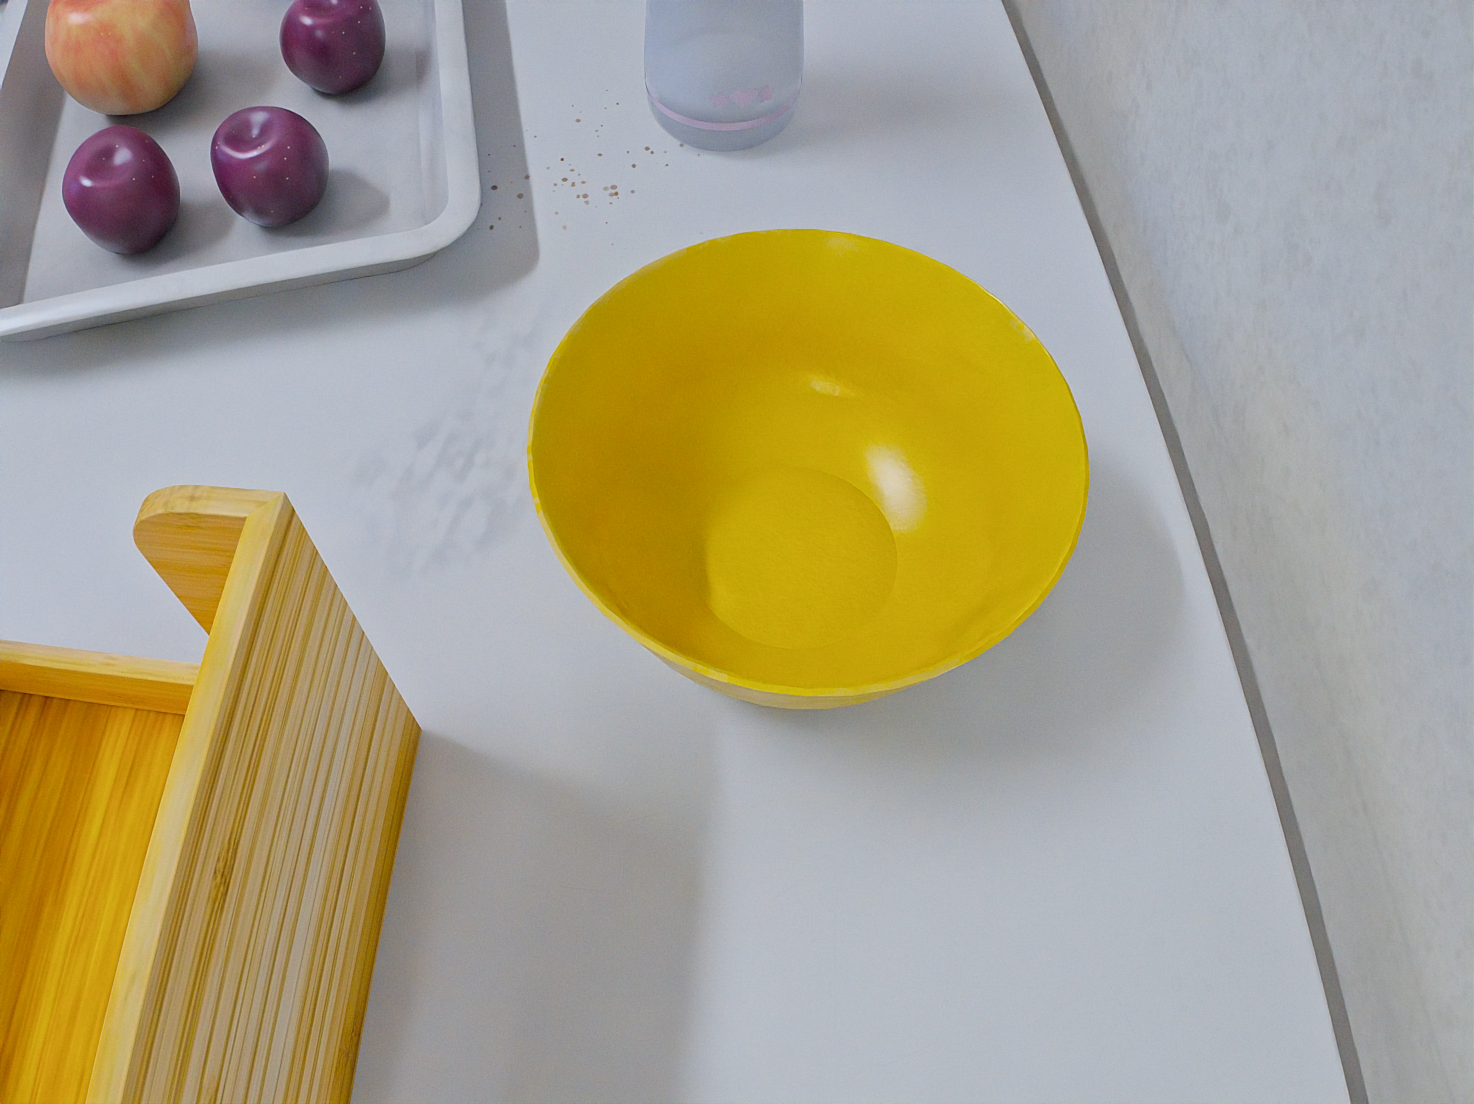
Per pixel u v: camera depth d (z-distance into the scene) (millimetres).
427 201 447
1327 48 311
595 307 326
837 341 366
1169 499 388
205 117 474
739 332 362
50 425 396
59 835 316
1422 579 295
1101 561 376
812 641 350
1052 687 354
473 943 314
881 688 272
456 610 363
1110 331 423
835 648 347
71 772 326
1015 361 330
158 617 360
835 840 330
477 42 500
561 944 314
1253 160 363
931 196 455
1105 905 322
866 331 360
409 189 451
